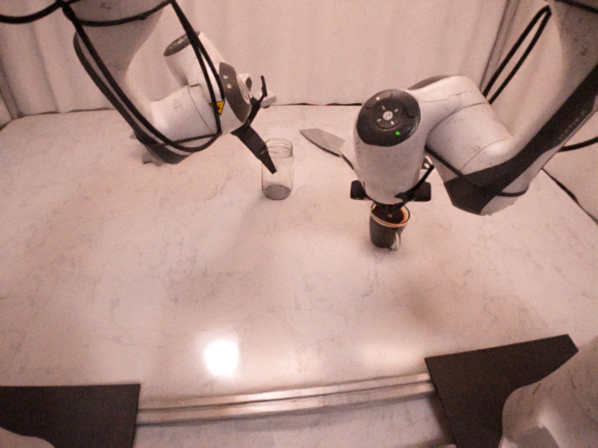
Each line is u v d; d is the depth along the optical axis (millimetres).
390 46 1209
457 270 741
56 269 672
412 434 493
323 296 672
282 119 1211
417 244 793
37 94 1143
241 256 734
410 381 524
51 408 445
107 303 625
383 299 675
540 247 811
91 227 767
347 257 751
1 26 961
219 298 653
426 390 514
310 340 601
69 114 1178
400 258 758
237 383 537
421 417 512
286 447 472
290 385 540
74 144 1028
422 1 1127
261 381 542
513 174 353
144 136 504
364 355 586
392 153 383
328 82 1268
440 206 903
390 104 379
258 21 1107
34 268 669
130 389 480
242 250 747
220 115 515
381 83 1294
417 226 839
